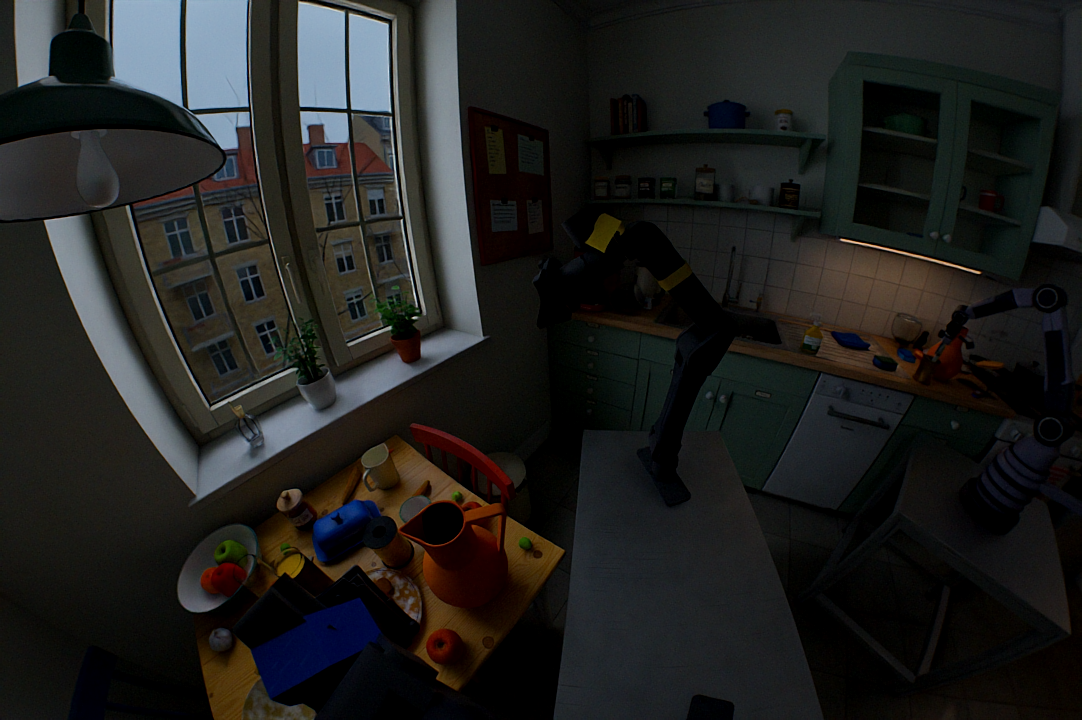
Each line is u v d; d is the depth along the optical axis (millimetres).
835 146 803
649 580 452
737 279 1433
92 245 209
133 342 336
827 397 898
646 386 1390
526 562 508
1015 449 257
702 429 1299
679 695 256
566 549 1159
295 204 654
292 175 616
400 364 993
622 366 1425
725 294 1410
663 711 238
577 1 992
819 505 1039
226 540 395
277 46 419
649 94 1255
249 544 417
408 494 658
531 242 1308
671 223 1518
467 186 941
